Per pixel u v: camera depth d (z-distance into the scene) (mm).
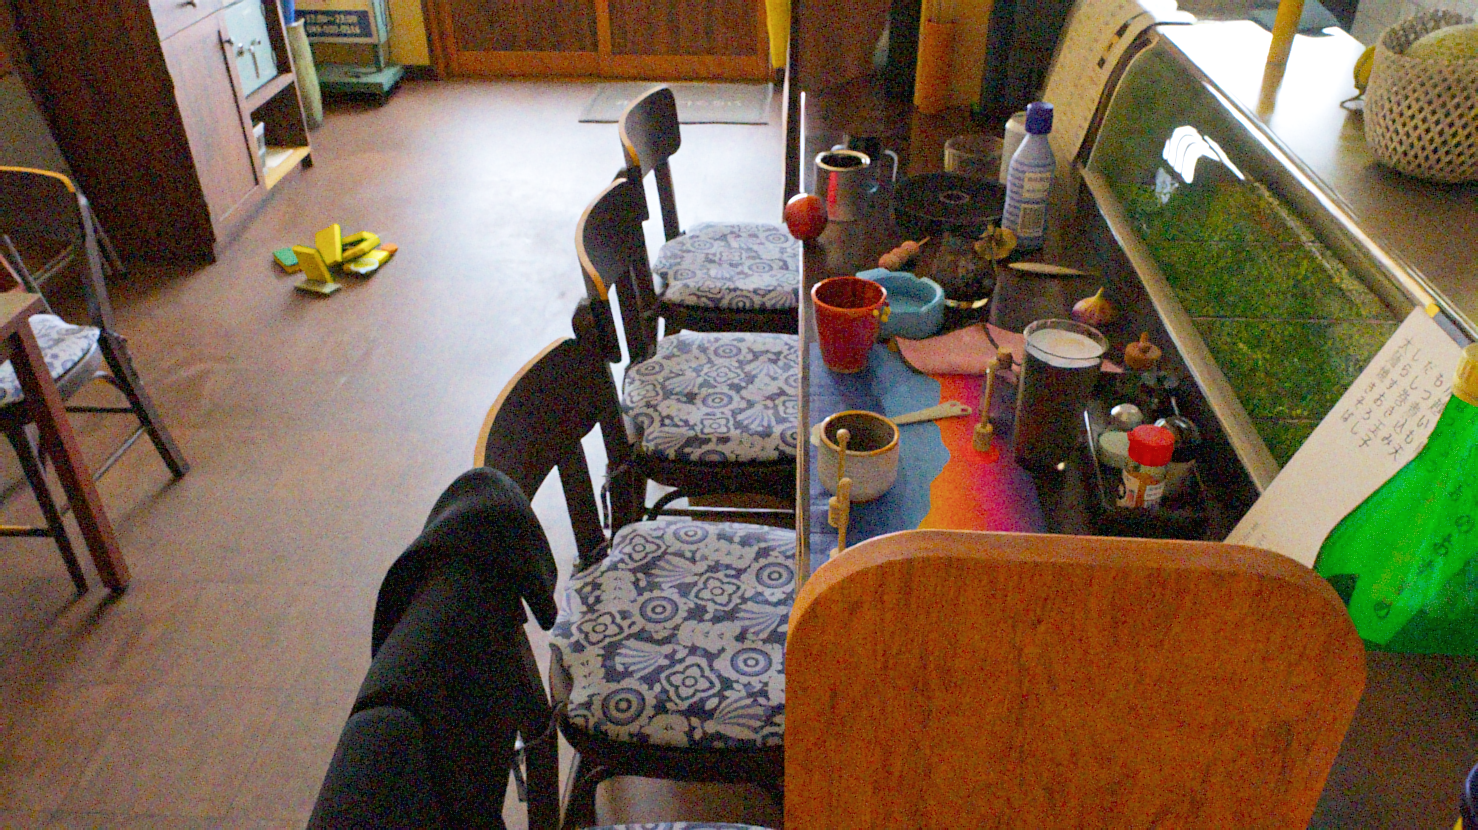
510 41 5612
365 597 2442
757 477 1764
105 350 2545
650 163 2326
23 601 2435
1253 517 1020
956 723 518
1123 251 1519
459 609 1012
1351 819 560
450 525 1086
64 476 2277
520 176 4535
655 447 1763
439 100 5370
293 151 4532
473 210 4242
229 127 3912
